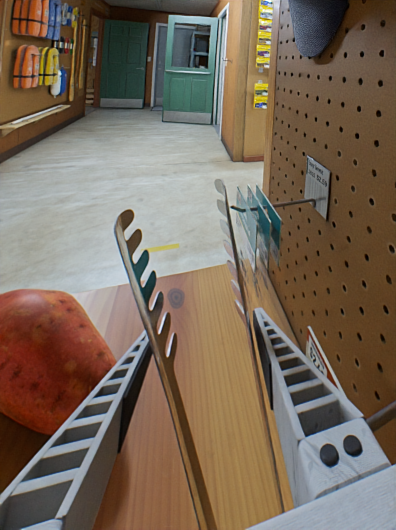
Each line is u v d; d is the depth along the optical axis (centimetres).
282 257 35.9
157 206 188.0
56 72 295.5
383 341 17.9
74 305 25.3
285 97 38.8
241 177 253.7
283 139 38.4
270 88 44.9
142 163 267.3
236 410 22.5
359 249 21.2
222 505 16.8
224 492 17.4
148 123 445.0
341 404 6.5
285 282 34.3
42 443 19.0
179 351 27.4
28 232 143.9
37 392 19.0
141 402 22.5
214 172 260.9
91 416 6.9
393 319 17.2
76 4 384.1
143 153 297.2
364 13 23.1
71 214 166.4
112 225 159.9
